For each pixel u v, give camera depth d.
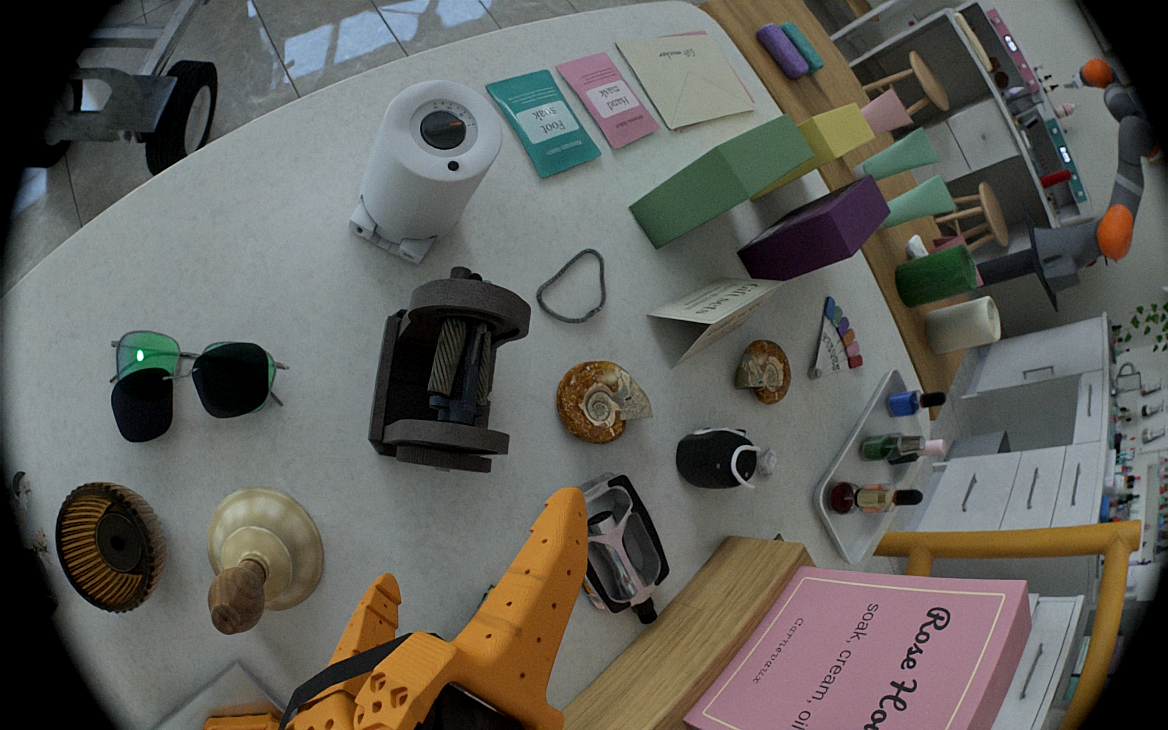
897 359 0.656
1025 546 0.997
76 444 0.223
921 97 2.358
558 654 0.370
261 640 0.269
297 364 0.317
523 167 0.422
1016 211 2.239
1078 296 2.160
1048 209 1.752
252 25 0.961
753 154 0.384
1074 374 1.722
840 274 0.614
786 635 0.325
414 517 0.339
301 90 1.024
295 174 0.330
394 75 0.377
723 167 0.371
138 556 0.214
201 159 0.292
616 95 0.474
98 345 0.241
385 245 0.357
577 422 0.393
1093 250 1.341
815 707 0.254
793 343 0.546
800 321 0.558
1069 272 1.393
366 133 0.360
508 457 0.379
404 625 0.321
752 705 0.286
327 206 0.340
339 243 0.342
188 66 0.685
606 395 0.410
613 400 0.412
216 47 0.910
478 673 0.100
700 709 0.309
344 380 0.331
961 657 0.213
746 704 0.290
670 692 0.320
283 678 0.270
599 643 0.387
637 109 0.486
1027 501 1.397
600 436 0.401
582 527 0.144
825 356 0.561
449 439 0.254
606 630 0.392
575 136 0.444
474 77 0.413
